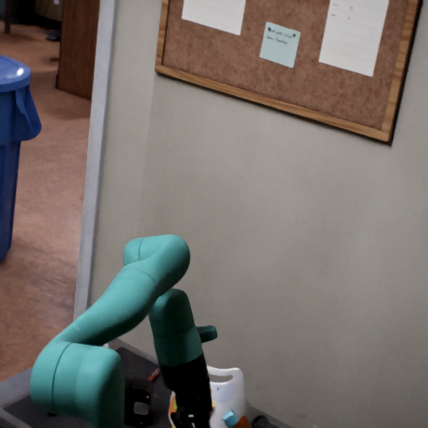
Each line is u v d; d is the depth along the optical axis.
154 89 2.217
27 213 4.553
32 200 4.727
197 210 2.223
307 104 1.955
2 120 3.621
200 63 2.102
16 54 7.883
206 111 2.137
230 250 2.189
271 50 1.978
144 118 2.258
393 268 1.933
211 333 1.467
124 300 1.242
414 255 1.896
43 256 4.105
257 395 2.243
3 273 3.891
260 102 2.019
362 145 1.910
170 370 1.410
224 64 2.062
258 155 2.076
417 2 1.750
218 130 2.128
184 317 1.395
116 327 1.231
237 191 2.136
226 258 2.202
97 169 2.378
